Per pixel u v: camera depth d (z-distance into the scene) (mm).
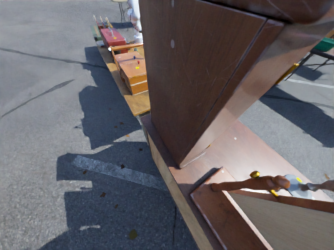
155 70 248
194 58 129
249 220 309
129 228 899
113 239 858
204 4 95
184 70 155
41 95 1734
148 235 881
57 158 1190
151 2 162
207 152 456
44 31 3318
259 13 69
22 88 1805
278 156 462
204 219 330
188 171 408
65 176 1094
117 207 973
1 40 2806
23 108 1564
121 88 805
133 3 908
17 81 1901
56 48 2705
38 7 4977
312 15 52
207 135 204
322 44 1498
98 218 924
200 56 120
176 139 304
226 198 337
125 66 713
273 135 1517
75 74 2111
